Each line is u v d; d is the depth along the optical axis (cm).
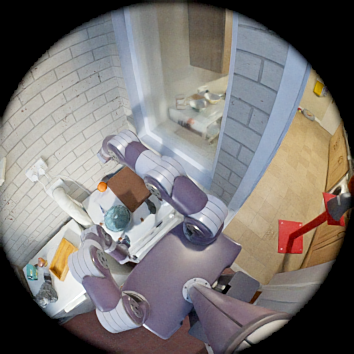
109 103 87.5
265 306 91.4
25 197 72.1
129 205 109.6
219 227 41.9
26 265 82.1
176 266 47.2
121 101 93.0
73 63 53.2
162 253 49.9
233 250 48.5
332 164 187.4
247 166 53.8
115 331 25.3
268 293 105.0
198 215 40.2
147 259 48.9
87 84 68.1
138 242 100.4
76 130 81.5
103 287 29.6
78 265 29.7
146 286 43.8
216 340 5.9
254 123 40.3
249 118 40.6
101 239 45.3
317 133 278.0
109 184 119.4
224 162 62.4
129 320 26.3
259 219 183.2
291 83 23.6
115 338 109.5
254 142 44.8
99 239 44.1
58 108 63.8
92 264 30.3
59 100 61.4
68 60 49.9
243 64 29.6
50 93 54.7
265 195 200.7
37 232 91.9
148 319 37.1
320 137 269.9
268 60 23.9
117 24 45.2
